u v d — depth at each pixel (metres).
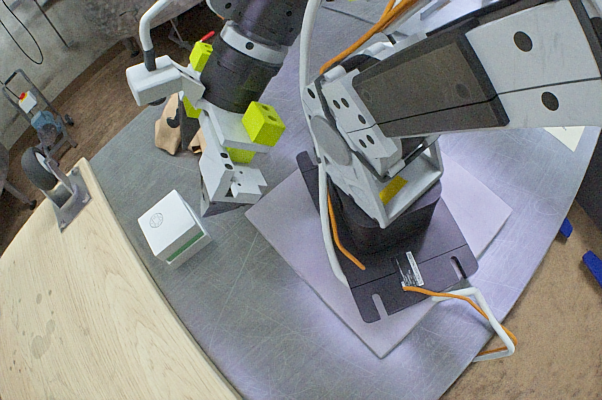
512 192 0.369
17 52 1.524
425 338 0.320
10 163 1.967
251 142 0.255
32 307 0.391
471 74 0.098
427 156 0.284
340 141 0.221
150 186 0.468
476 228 0.341
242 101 0.269
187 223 0.370
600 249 1.006
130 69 0.220
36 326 0.375
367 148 0.202
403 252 0.335
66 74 1.975
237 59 0.239
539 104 0.085
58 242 0.433
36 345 0.361
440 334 0.318
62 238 0.434
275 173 0.437
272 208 0.394
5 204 1.764
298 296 0.363
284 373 0.328
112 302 0.373
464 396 0.918
